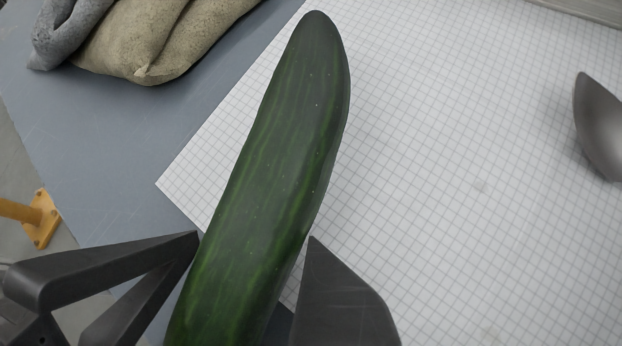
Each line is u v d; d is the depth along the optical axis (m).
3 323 0.062
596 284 0.075
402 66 0.151
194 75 0.200
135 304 0.102
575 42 0.114
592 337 0.068
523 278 0.091
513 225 0.101
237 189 0.118
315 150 0.115
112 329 0.093
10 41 0.349
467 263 0.104
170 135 0.187
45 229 1.256
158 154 0.184
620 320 0.065
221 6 0.188
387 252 0.119
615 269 0.073
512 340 0.083
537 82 0.118
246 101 0.177
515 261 0.095
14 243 1.339
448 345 0.093
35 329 0.064
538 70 0.119
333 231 0.132
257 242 0.106
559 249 0.088
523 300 0.087
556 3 0.121
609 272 0.074
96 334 0.091
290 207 0.109
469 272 0.102
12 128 1.742
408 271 0.112
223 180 0.162
